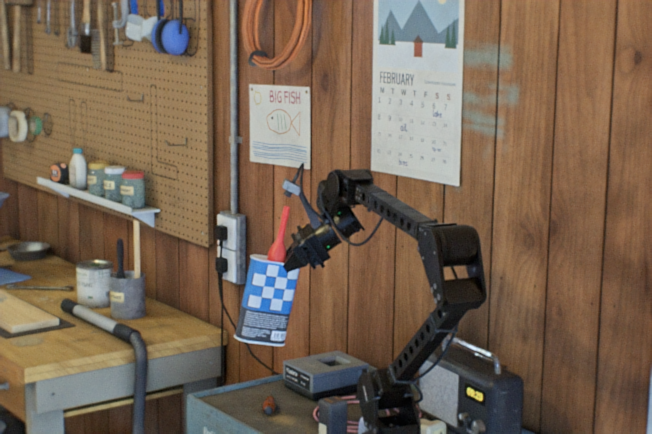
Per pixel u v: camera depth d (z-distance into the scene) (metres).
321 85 3.051
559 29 2.416
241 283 3.412
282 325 2.491
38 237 4.540
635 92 2.280
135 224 3.650
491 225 2.623
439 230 2.067
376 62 2.868
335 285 3.094
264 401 2.689
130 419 4.094
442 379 2.552
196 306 3.664
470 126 2.642
